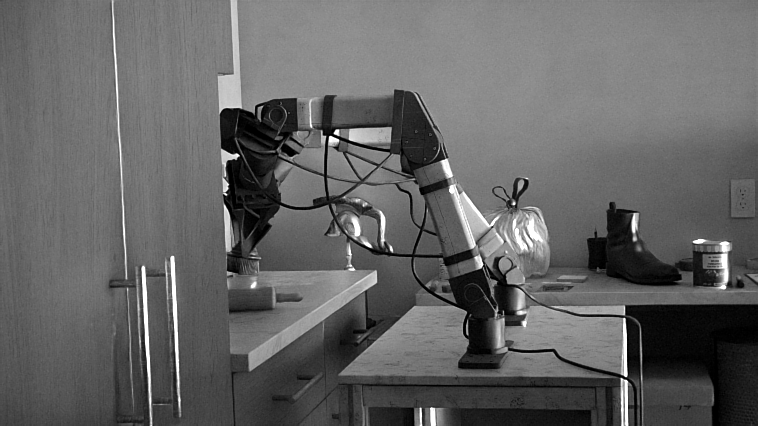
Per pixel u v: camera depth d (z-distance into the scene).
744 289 3.200
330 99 2.083
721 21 3.648
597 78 3.733
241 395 1.899
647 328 3.766
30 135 1.242
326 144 2.102
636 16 3.695
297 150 2.321
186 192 1.680
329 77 3.896
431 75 3.832
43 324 1.262
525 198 3.806
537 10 3.751
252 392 1.955
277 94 3.935
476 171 3.829
